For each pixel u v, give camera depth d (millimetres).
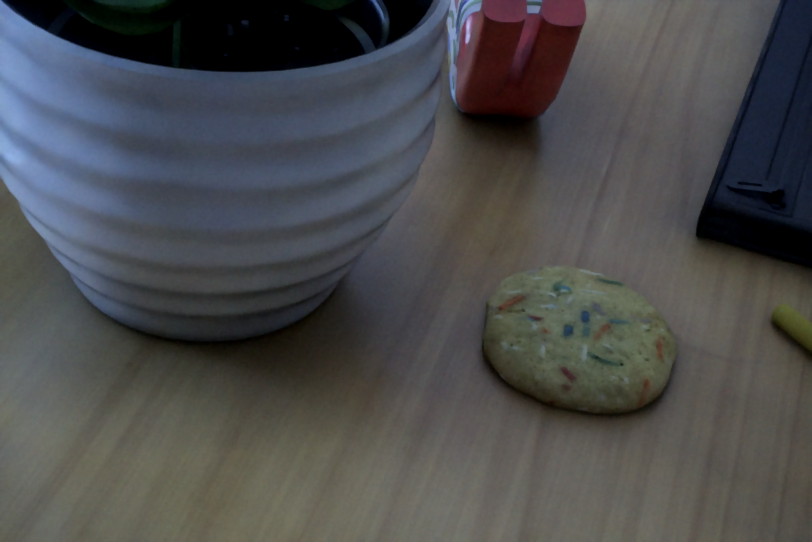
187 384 484
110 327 503
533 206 589
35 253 531
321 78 418
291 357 501
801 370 525
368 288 536
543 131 636
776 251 577
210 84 409
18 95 436
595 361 497
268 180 432
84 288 501
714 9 750
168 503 442
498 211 584
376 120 441
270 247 451
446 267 551
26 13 506
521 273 535
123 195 435
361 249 487
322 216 449
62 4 493
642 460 479
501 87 608
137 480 448
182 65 469
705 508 464
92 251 459
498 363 502
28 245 534
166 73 408
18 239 537
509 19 569
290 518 442
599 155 626
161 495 444
